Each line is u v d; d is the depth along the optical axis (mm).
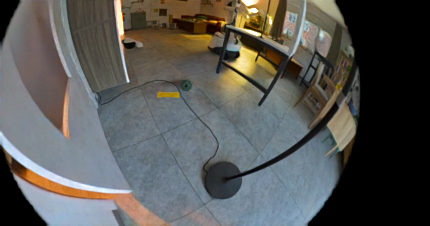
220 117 971
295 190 313
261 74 1732
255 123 918
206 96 1175
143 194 483
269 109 1064
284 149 666
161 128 862
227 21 1666
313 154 489
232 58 2114
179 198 483
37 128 93
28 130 61
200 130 866
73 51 559
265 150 697
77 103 445
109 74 925
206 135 832
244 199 433
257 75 1675
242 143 770
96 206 234
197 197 488
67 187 336
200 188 533
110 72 919
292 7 1399
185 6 4672
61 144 167
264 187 462
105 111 933
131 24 4058
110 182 317
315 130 112
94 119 671
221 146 760
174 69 1559
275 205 305
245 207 383
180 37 3054
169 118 940
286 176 463
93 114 708
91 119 594
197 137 818
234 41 1742
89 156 300
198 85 1311
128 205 407
